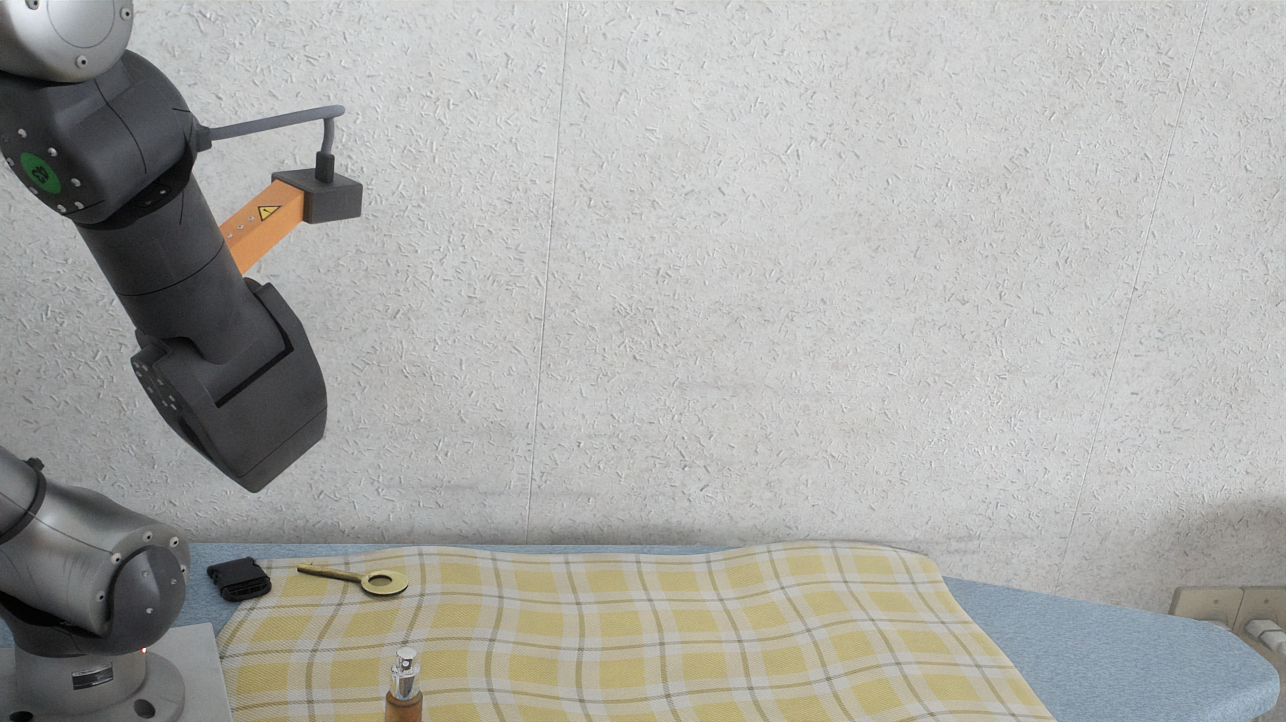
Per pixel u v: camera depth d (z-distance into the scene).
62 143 0.508
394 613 0.779
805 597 0.860
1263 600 1.126
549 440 0.931
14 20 0.464
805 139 0.881
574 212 0.868
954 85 0.888
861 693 0.745
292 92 0.800
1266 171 0.966
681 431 0.950
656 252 0.891
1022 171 0.925
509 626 0.778
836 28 0.855
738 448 0.966
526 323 0.892
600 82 0.837
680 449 0.956
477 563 0.856
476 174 0.844
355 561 0.840
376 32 0.796
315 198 0.680
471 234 0.859
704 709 0.710
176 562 0.590
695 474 0.967
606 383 0.923
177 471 0.882
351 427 0.895
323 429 0.717
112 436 0.863
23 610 0.609
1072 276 0.967
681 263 0.898
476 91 0.823
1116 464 1.045
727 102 0.860
